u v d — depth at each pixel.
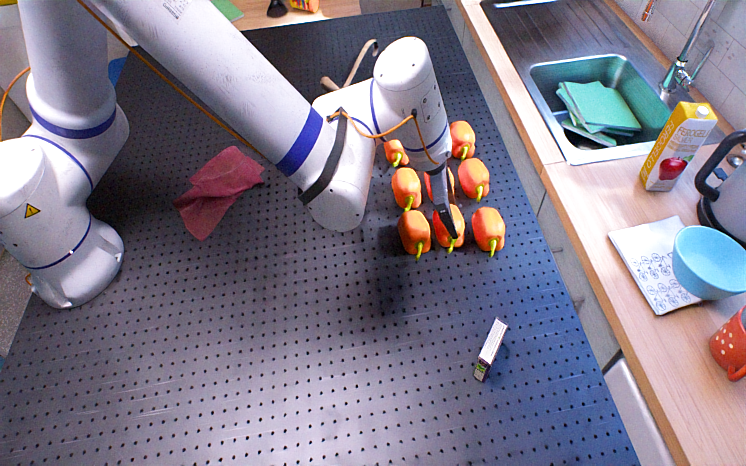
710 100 1.182
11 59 2.010
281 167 0.606
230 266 0.964
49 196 0.791
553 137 1.121
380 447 0.737
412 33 1.505
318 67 1.404
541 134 1.133
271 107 0.554
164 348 0.856
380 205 1.052
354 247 0.982
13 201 0.737
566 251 1.037
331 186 0.604
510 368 0.808
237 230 1.023
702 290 0.789
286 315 0.889
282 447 0.742
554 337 0.840
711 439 0.695
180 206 1.069
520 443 0.732
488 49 1.374
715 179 1.021
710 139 1.095
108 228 0.977
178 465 0.731
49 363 0.846
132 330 0.881
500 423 0.762
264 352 0.844
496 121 1.405
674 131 0.894
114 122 0.900
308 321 0.880
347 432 0.753
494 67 1.319
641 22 1.410
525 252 0.957
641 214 0.967
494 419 0.756
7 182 0.733
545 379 0.793
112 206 1.084
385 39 1.488
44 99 0.774
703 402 0.728
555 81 1.367
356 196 0.615
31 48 0.699
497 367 0.810
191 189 1.065
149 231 1.032
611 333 0.885
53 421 0.780
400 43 0.671
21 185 0.739
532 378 0.795
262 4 1.959
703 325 0.809
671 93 1.208
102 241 0.940
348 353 0.837
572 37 1.408
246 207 1.064
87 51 0.720
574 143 1.359
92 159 0.887
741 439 0.693
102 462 0.737
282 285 0.931
